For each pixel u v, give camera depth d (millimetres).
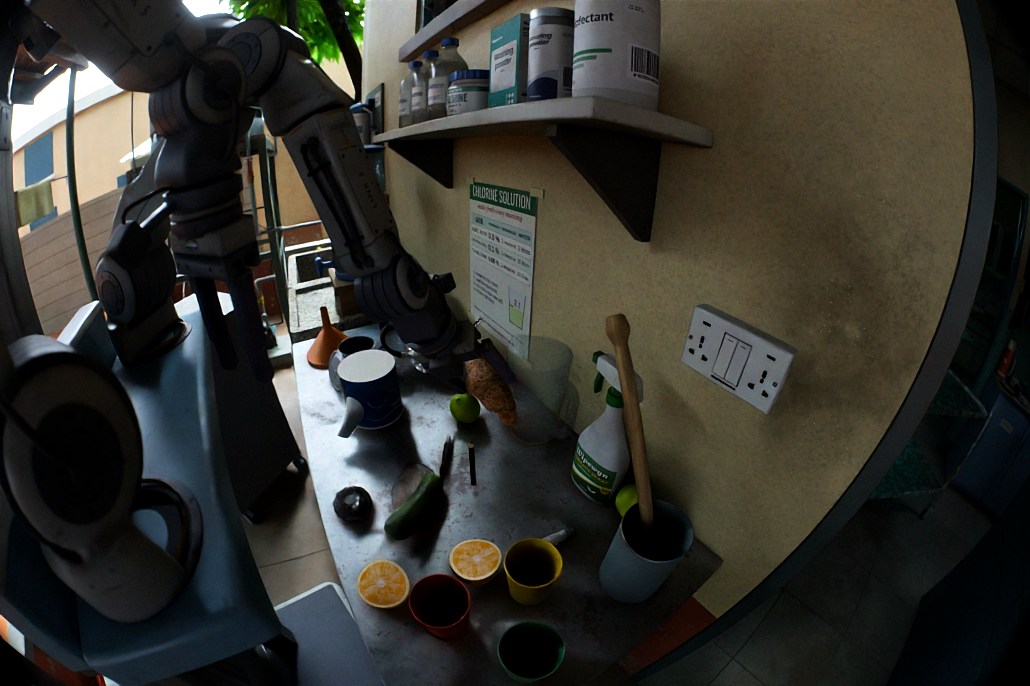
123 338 290
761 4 232
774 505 393
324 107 264
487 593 454
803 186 292
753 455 420
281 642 623
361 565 474
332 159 281
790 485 370
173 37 99
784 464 377
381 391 700
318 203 308
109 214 2677
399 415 768
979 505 760
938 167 145
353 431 743
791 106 268
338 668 637
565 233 662
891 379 243
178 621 101
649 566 372
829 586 899
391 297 351
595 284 629
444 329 431
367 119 1576
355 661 668
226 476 236
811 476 342
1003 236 1325
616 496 577
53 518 52
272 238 1884
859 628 660
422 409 824
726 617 470
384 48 1329
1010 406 618
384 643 366
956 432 1194
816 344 323
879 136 194
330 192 300
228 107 170
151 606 93
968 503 847
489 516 581
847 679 489
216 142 178
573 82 346
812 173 278
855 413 286
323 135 268
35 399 56
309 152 278
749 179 347
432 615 412
